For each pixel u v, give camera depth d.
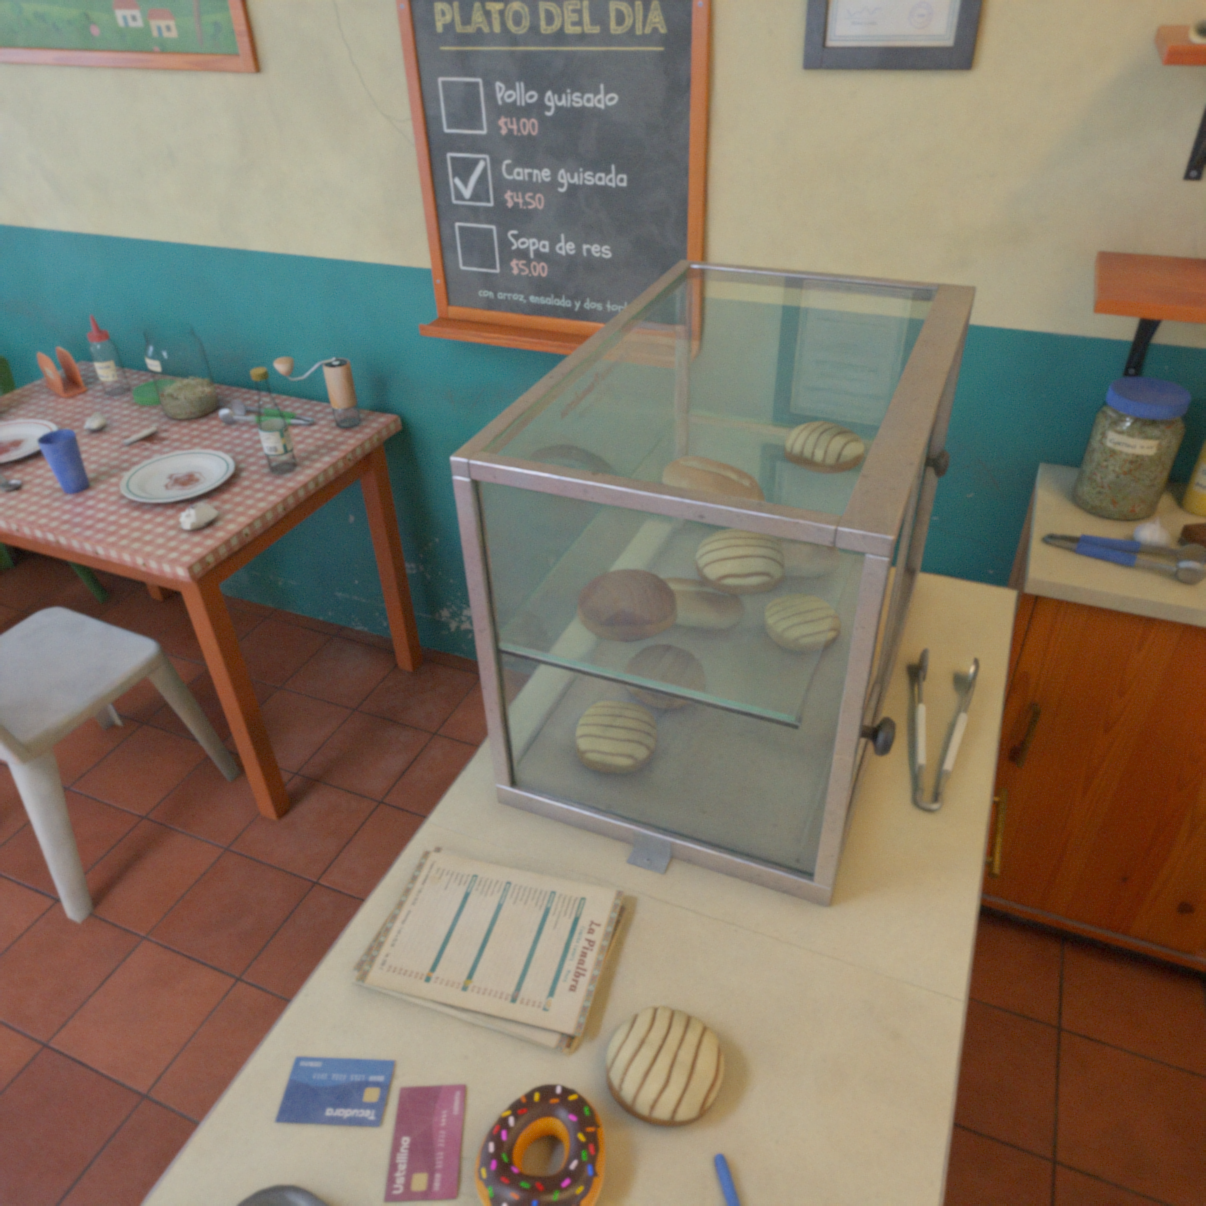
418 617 2.673
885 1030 0.803
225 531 1.841
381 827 2.191
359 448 2.140
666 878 0.937
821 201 1.639
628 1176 0.716
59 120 2.205
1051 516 1.579
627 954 0.870
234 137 2.041
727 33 1.554
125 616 2.906
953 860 0.944
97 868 2.121
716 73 1.593
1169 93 1.369
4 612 2.944
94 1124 1.662
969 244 1.583
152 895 2.056
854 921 0.890
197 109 2.039
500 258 1.935
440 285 2.019
